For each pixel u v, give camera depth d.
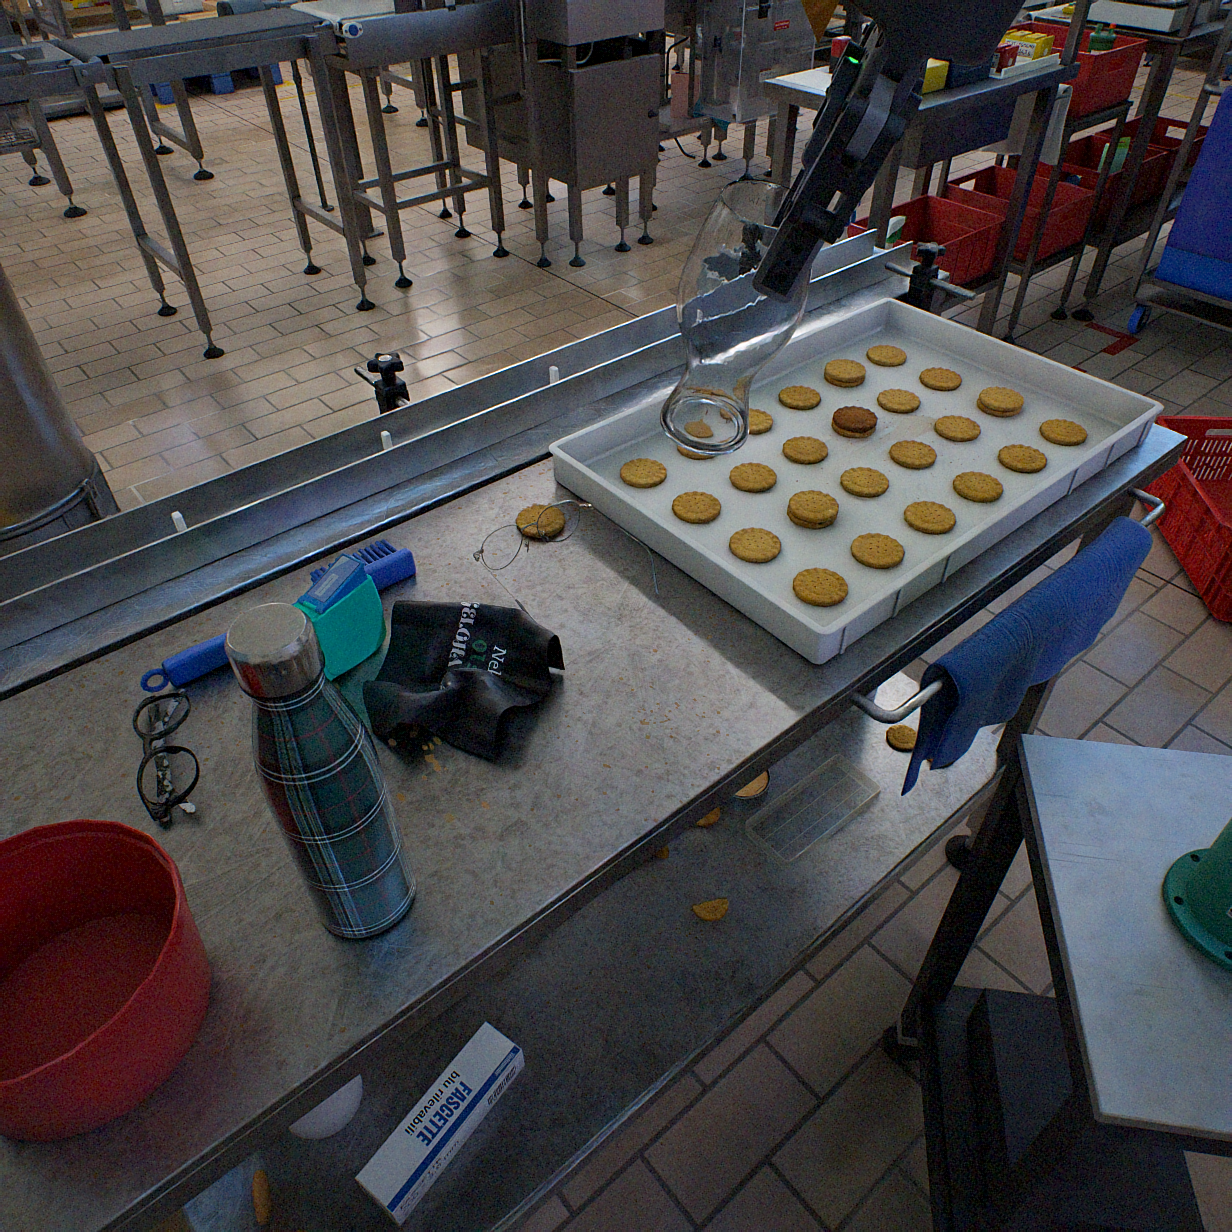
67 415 2.238
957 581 0.922
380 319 3.462
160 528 0.976
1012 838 1.037
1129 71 2.852
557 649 0.801
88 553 0.940
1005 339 3.246
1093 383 1.136
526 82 3.386
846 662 0.839
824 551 0.952
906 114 0.408
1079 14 2.469
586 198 4.442
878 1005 1.514
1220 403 2.948
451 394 1.131
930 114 2.262
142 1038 0.533
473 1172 1.070
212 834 0.708
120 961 0.628
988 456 1.082
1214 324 3.060
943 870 1.700
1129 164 3.065
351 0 3.292
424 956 0.633
